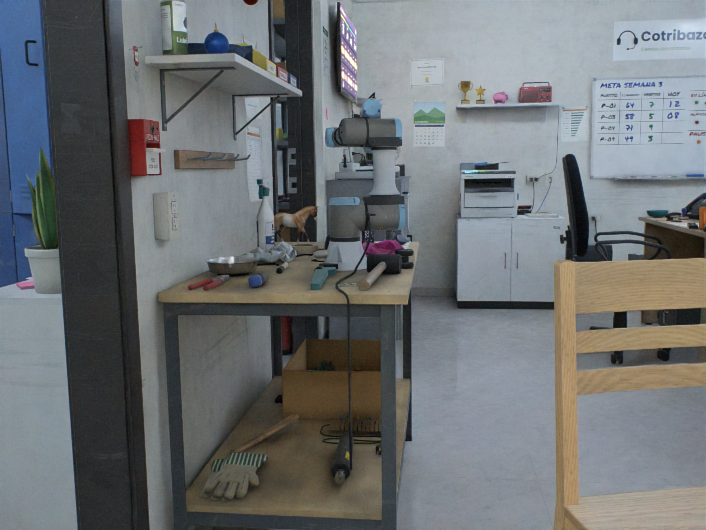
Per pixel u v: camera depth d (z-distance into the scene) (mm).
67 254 1538
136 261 1633
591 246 5555
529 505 2298
